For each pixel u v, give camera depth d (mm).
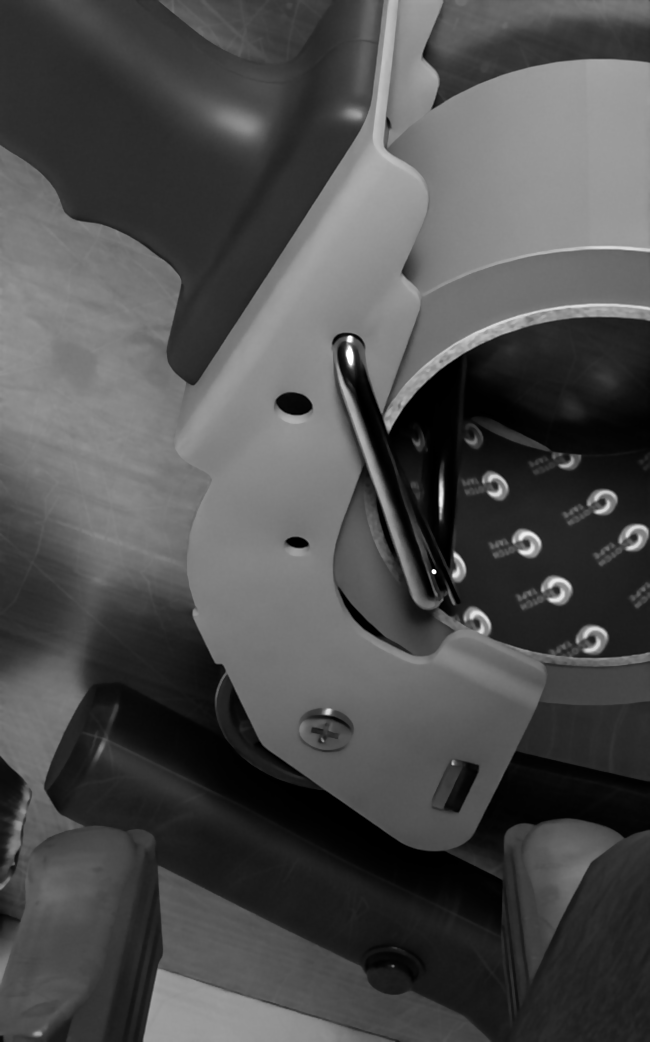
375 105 294
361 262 295
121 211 324
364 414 305
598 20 334
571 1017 57
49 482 424
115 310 394
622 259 292
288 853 428
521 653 339
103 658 451
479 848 458
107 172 320
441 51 345
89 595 440
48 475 423
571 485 373
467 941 428
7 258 393
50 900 192
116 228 327
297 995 509
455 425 359
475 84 347
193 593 342
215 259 321
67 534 431
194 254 324
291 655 346
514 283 298
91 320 397
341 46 309
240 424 318
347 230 293
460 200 315
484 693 341
